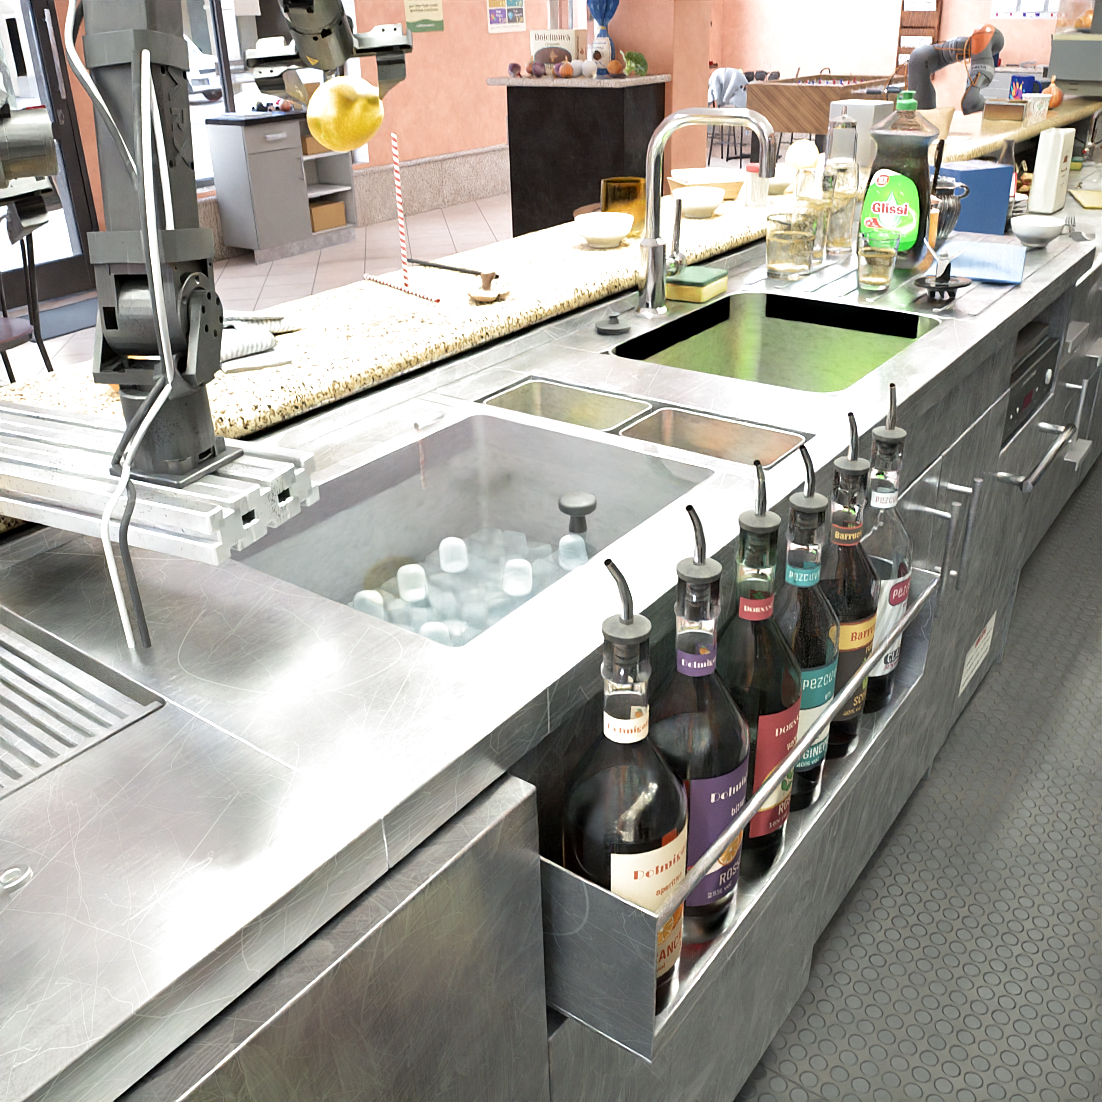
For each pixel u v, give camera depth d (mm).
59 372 1147
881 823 1638
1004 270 1683
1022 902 1682
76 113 5972
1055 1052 1435
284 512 784
